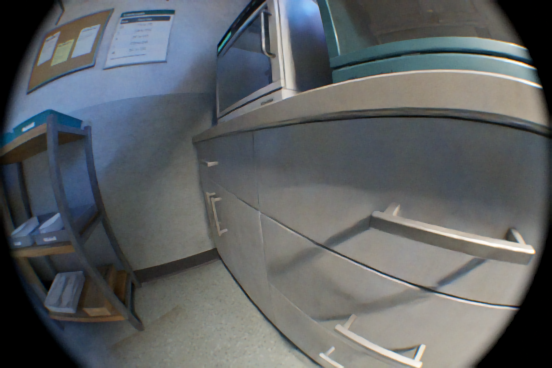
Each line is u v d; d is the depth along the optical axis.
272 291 0.355
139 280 0.586
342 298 0.171
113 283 0.382
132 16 0.343
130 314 0.291
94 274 0.218
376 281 0.130
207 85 0.766
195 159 0.796
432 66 0.098
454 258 0.063
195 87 0.727
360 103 0.108
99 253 0.435
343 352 0.166
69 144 0.314
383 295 0.120
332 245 0.179
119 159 0.533
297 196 0.217
